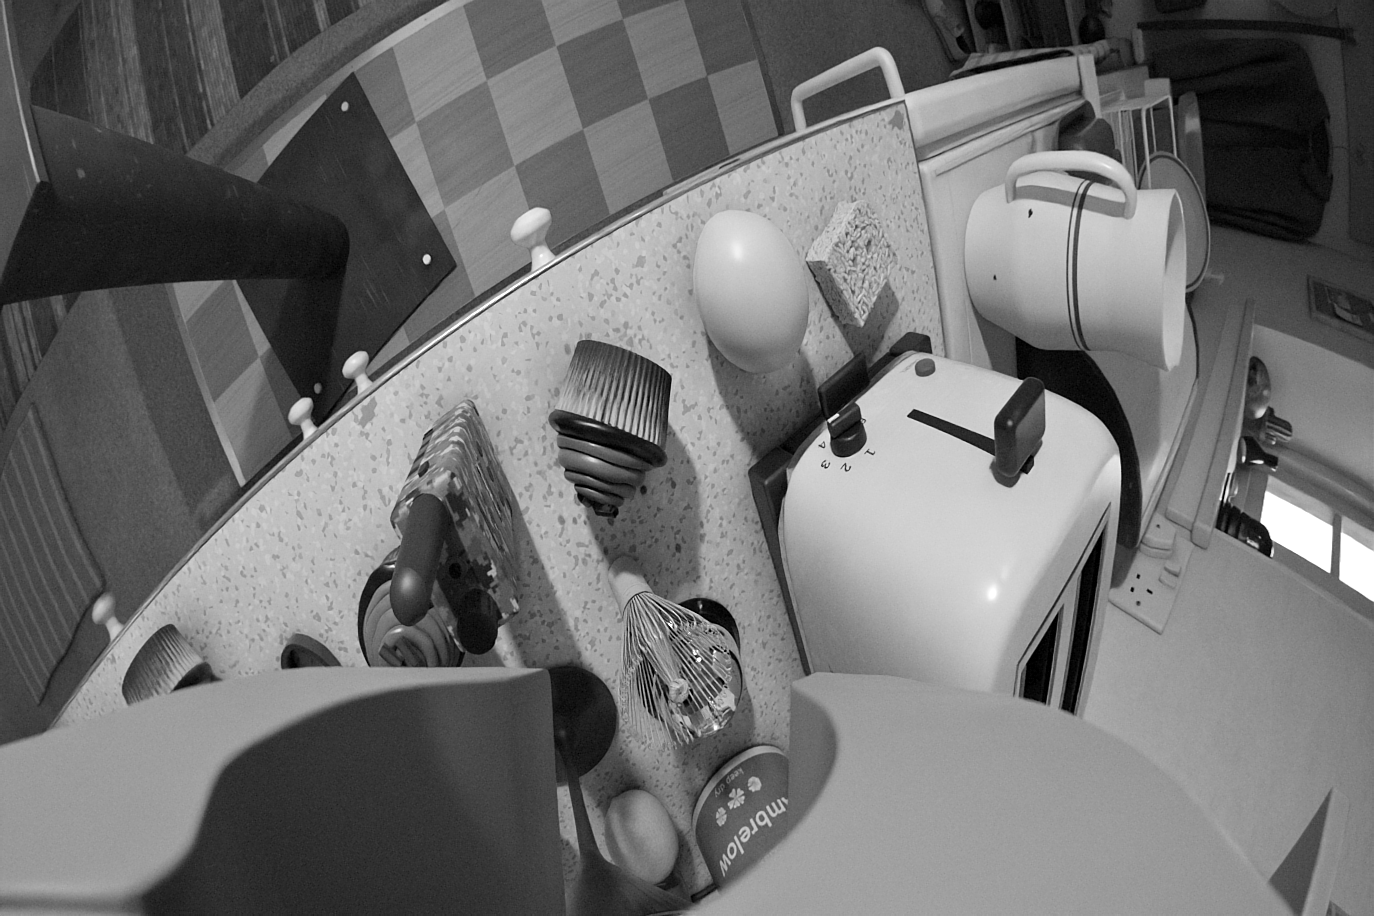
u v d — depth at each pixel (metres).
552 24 0.930
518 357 0.254
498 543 0.174
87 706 0.163
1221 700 0.258
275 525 0.218
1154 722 0.306
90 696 0.164
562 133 1.004
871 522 0.230
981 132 0.375
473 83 0.902
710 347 0.296
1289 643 0.214
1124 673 0.363
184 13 0.540
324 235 0.714
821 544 0.263
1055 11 0.976
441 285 0.984
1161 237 0.196
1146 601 0.387
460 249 0.983
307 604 0.234
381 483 0.239
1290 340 0.421
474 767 0.054
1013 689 0.178
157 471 0.761
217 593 0.207
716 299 0.240
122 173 0.186
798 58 1.164
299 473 0.219
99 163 0.156
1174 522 0.428
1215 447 0.417
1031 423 0.180
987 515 0.187
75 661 0.665
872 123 0.303
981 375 0.256
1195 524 0.380
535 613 0.291
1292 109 0.390
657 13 1.006
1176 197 0.202
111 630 0.240
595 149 1.041
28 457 0.509
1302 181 0.440
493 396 0.254
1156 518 0.421
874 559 0.223
